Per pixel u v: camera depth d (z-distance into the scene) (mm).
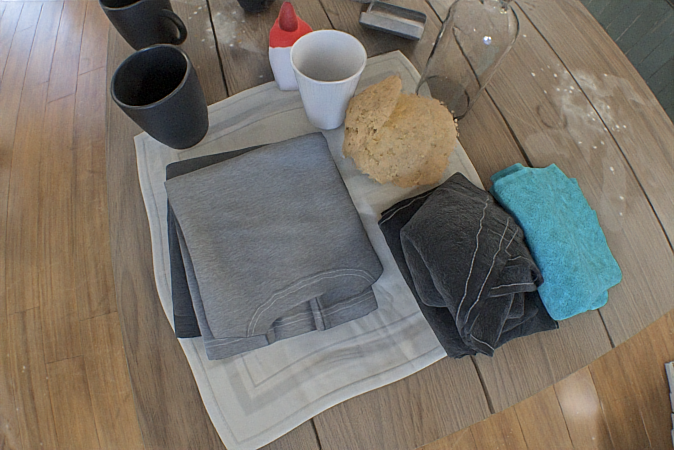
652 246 364
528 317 290
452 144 347
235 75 433
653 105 450
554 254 293
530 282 286
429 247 277
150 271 341
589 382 1019
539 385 309
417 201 345
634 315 334
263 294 323
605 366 1037
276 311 316
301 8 483
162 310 327
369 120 314
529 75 452
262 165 358
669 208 385
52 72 1444
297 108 414
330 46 347
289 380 308
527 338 326
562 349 321
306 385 307
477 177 386
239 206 347
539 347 322
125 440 928
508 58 461
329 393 305
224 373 308
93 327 1048
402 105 337
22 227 1162
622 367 1034
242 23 469
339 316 323
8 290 1073
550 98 438
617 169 402
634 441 935
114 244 349
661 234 370
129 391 984
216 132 400
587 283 285
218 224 338
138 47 399
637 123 433
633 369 1030
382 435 293
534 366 316
